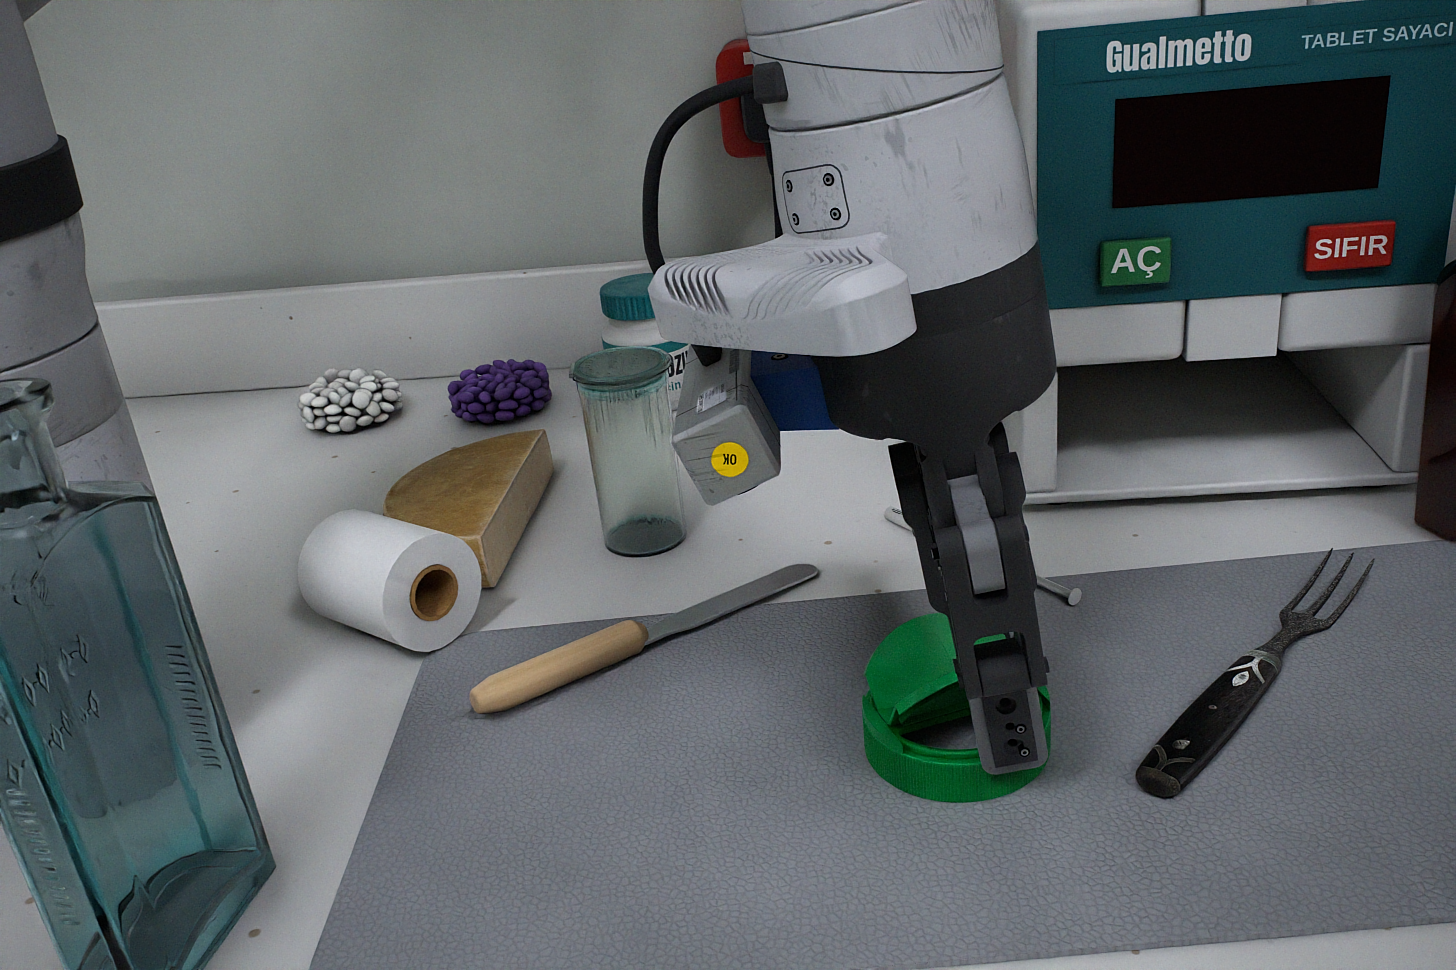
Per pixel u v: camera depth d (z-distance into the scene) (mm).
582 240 875
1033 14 525
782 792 449
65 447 438
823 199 358
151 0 827
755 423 370
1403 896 378
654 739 485
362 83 840
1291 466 618
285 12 824
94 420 449
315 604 571
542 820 448
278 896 430
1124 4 521
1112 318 577
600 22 812
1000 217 359
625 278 799
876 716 450
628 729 492
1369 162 538
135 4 829
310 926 416
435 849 440
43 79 854
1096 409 703
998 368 372
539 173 857
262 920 420
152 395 919
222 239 893
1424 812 409
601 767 472
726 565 609
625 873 420
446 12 817
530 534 659
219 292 911
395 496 651
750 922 394
